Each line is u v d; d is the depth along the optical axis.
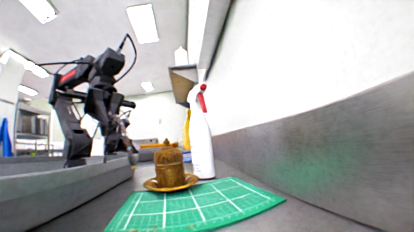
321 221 0.080
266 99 0.255
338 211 0.075
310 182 0.123
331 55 0.104
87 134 0.332
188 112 2.467
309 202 0.119
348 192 0.070
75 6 0.993
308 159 0.131
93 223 0.120
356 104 0.071
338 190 0.082
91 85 0.261
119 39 1.796
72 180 0.143
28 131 1.433
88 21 1.284
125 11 1.342
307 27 0.127
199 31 0.809
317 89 0.134
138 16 1.461
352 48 0.076
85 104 0.227
